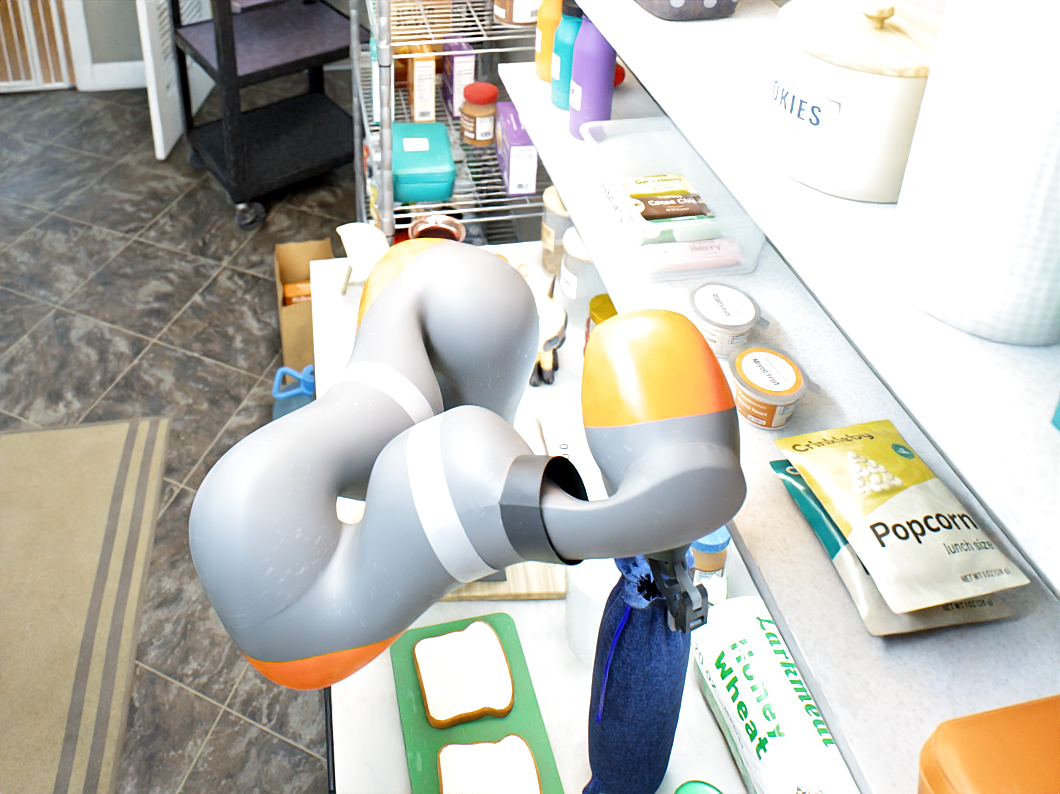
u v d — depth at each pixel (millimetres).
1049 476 503
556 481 808
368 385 990
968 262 592
